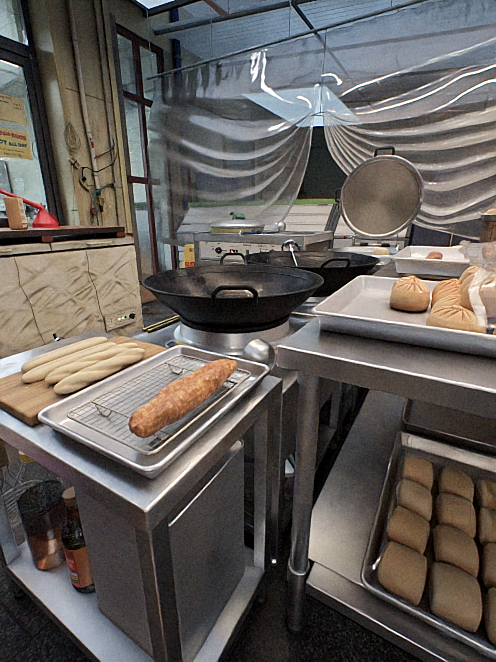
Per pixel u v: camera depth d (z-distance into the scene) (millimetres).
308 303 1395
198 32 3713
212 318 859
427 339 505
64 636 743
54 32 2665
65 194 3100
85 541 621
